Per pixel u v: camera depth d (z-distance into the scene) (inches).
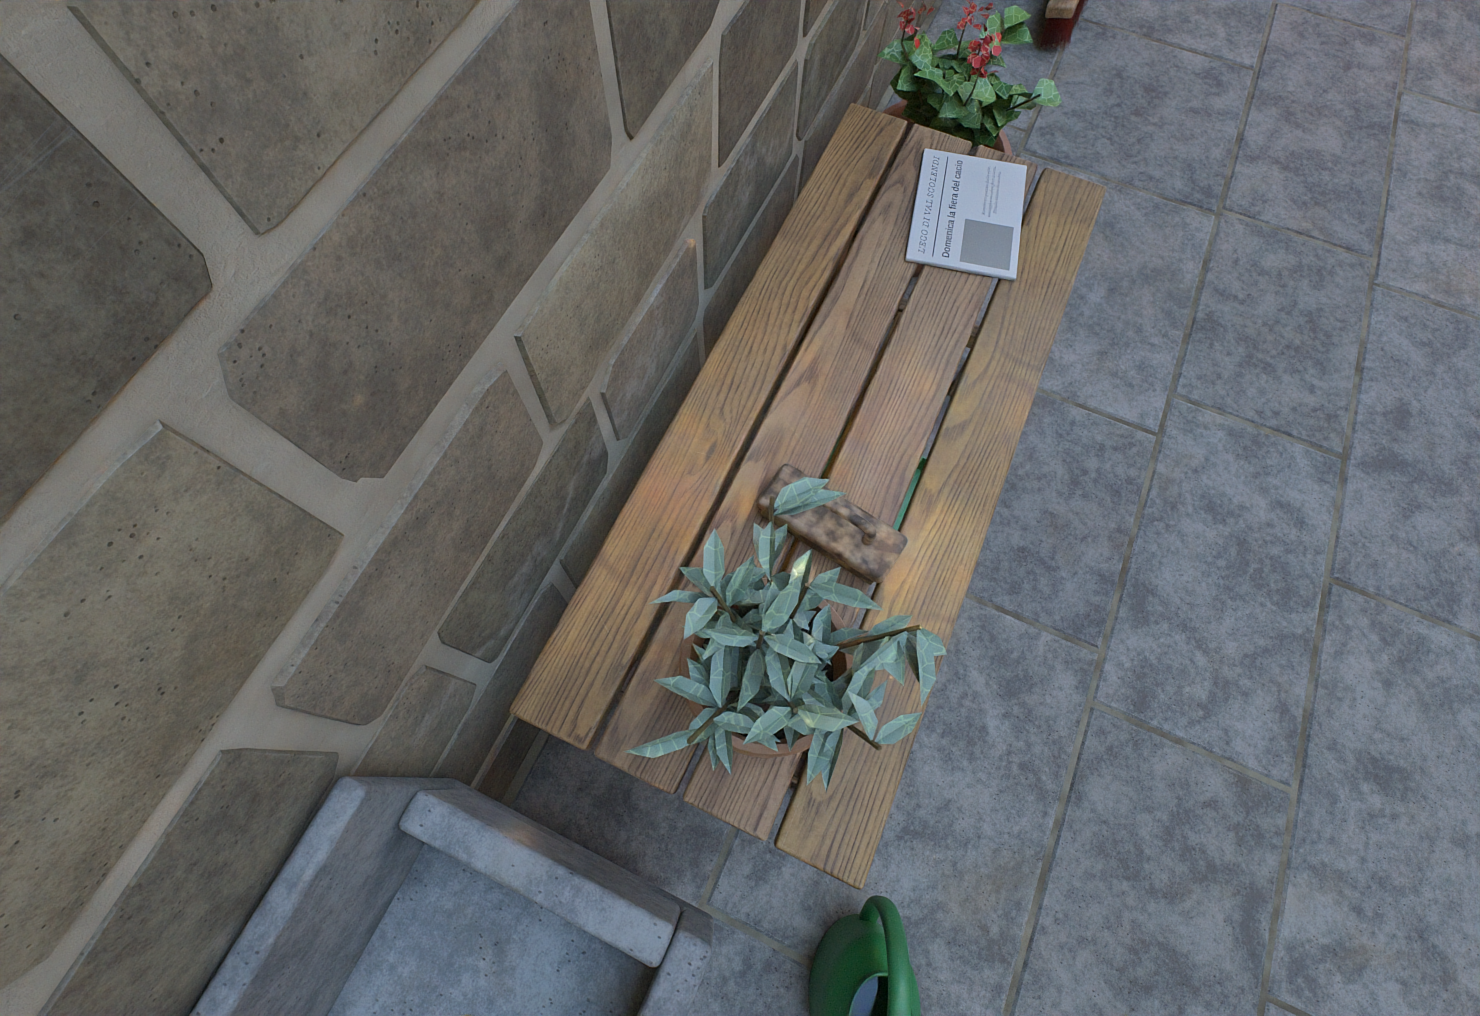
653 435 40.90
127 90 10.36
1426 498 51.24
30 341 10.32
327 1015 27.76
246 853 20.49
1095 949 40.44
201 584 15.01
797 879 41.68
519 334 23.02
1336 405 54.05
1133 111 65.73
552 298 23.83
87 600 12.78
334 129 13.69
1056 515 50.49
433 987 28.14
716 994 39.51
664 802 43.15
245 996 21.09
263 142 12.48
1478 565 49.36
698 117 28.70
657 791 43.38
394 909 29.15
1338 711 45.54
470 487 23.60
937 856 42.22
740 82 31.74
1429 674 46.49
